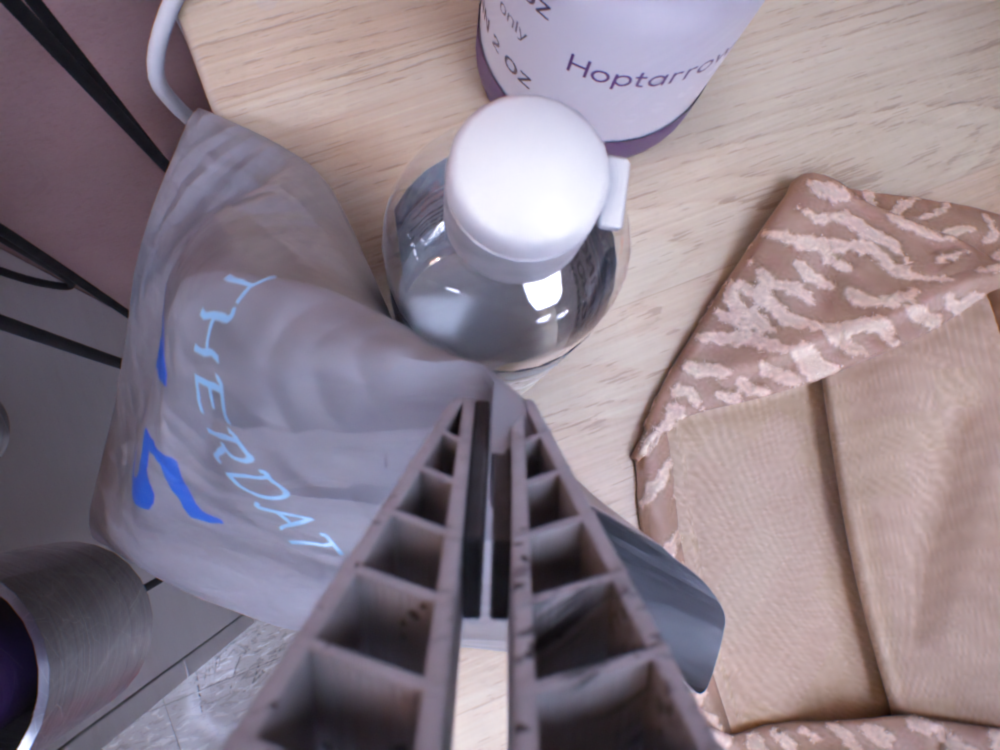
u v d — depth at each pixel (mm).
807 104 298
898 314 254
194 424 166
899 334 255
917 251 261
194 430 167
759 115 295
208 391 153
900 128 300
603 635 69
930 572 252
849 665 262
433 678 55
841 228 269
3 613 313
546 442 92
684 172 289
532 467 95
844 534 269
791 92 298
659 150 289
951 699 245
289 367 127
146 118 570
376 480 152
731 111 294
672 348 278
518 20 223
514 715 52
